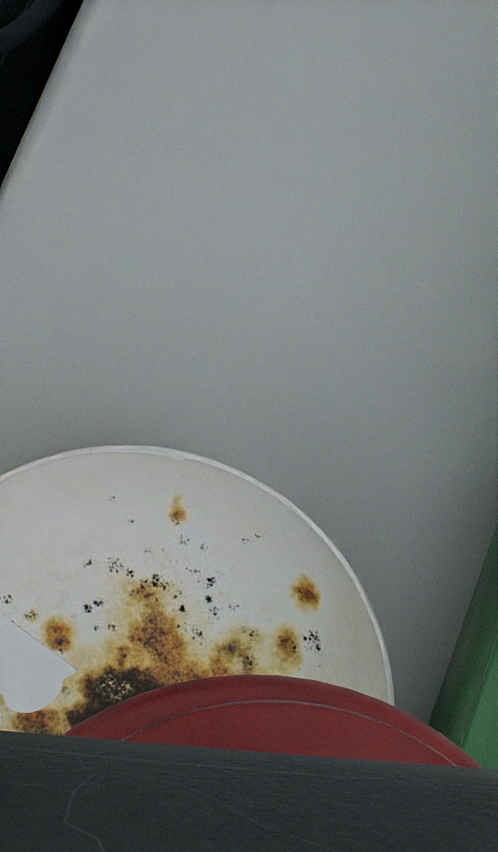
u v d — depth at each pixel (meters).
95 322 0.562
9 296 0.562
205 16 0.572
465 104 0.571
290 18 0.572
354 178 0.568
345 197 0.568
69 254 0.564
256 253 0.565
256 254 0.565
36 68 0.891
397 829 0.097
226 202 0.567
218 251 0.565
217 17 0.572
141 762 0.102
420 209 0.568
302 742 0.177
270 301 0.564
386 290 0.565
